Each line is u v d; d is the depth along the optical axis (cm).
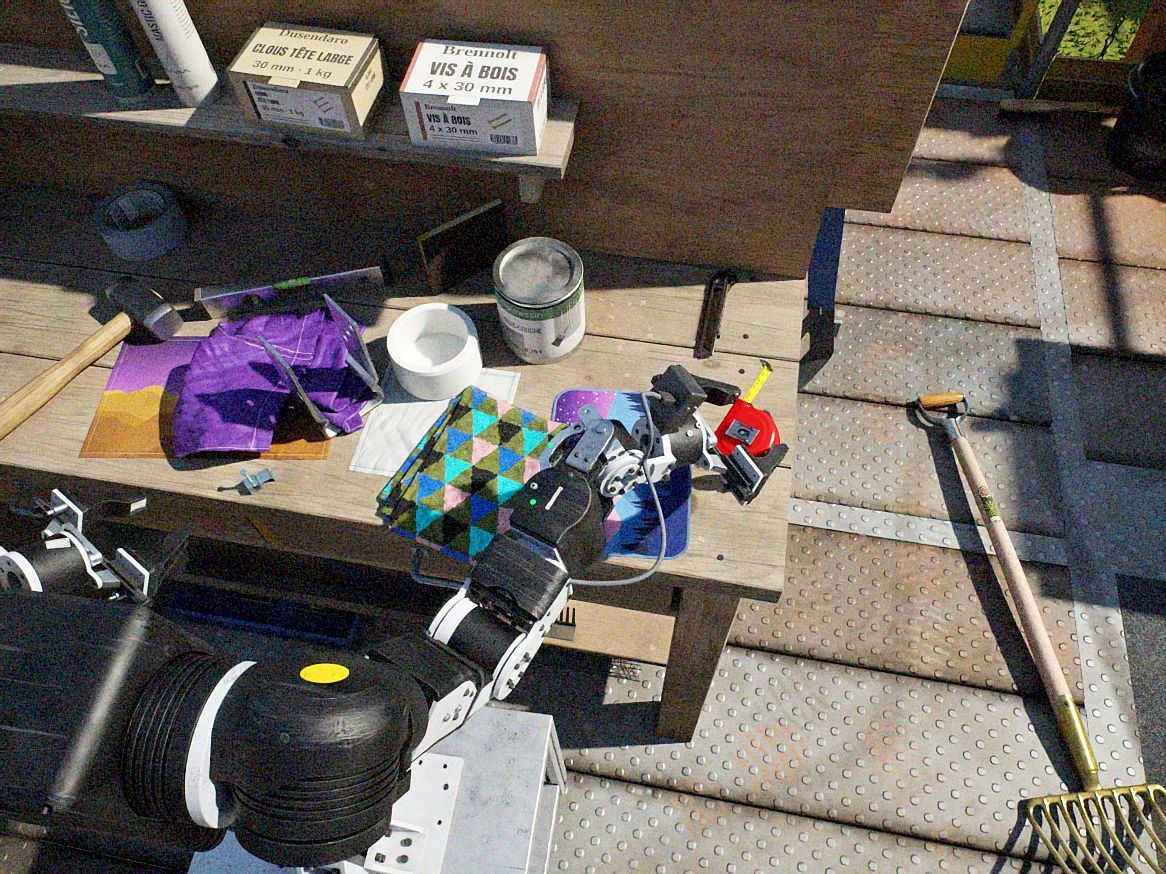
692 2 84.8
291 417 104.6
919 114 105.2
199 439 98.0
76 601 51.1
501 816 114.9
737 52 88.4
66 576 78.3
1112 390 205.4
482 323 111.8
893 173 113.3
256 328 111.1
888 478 194.2
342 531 100.5
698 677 127.9
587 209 111.0
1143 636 173.6
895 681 169.9
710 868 153.1
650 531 95.3
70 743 46.5
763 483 83.4
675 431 82.4
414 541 98.9
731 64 89.7
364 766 48.9
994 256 229.1
